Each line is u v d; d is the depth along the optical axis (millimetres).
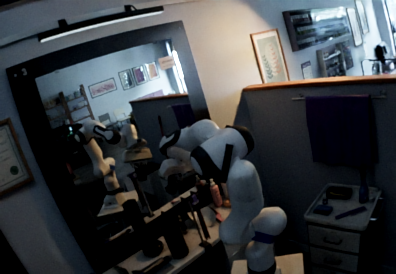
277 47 2351
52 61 1235
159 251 1480
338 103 1461
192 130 948
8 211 1130
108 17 1296
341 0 3409
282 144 2015
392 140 1337
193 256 1401
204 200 1867
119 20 1349
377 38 4601
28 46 1173
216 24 1917
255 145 2210
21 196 1178
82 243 1352
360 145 1443
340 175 1710
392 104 1270
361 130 1401
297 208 2128
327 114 1548
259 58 2198
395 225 1457
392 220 1469
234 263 1260
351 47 3549
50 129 1249
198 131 924
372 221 1365
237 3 2045
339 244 1346
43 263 1230
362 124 1380
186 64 1736
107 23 1318
